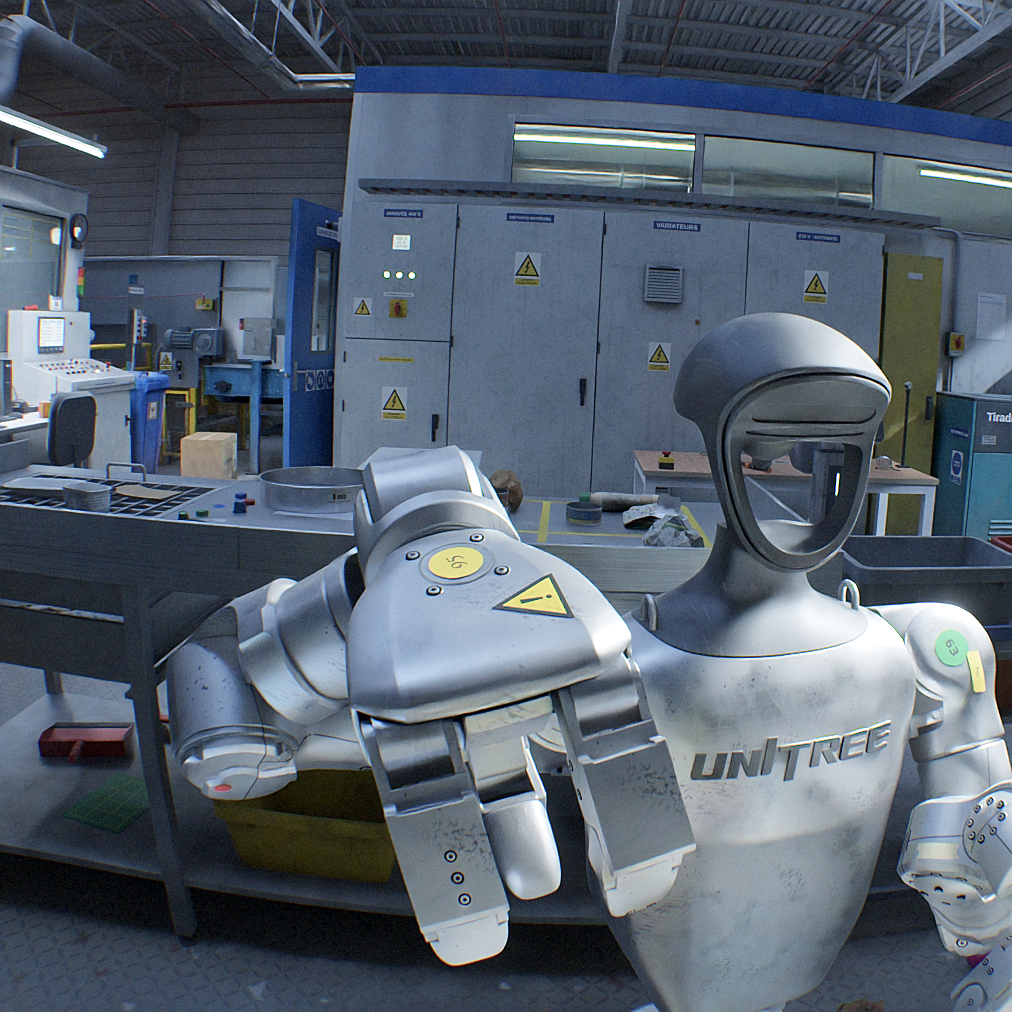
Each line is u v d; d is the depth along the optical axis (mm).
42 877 1515
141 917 1471
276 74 4897
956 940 476
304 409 4832
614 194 4701
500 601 254
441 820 211
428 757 222
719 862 470
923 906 1799
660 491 4751
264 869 1509
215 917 1535
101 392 5028
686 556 1431
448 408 4634
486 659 231
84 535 1319
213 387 7039
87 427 4073
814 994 1496
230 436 6031
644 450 4616
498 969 1534
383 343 4539
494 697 226
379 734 217
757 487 2118
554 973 1540
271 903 1630
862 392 476
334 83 5271
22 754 1728
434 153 4861
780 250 4716
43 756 1742
